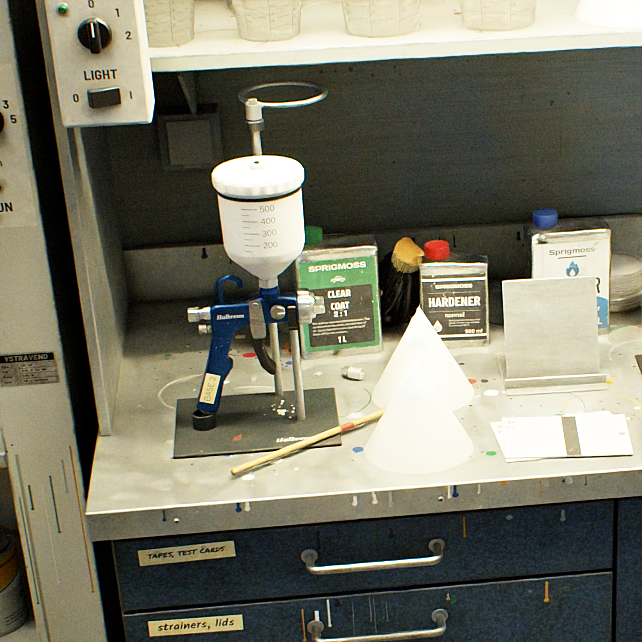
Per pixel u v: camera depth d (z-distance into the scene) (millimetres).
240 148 2396
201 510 1921
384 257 2470
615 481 1975
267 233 1926
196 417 2063
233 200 1911
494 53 2002
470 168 2454
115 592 2394
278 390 2147
